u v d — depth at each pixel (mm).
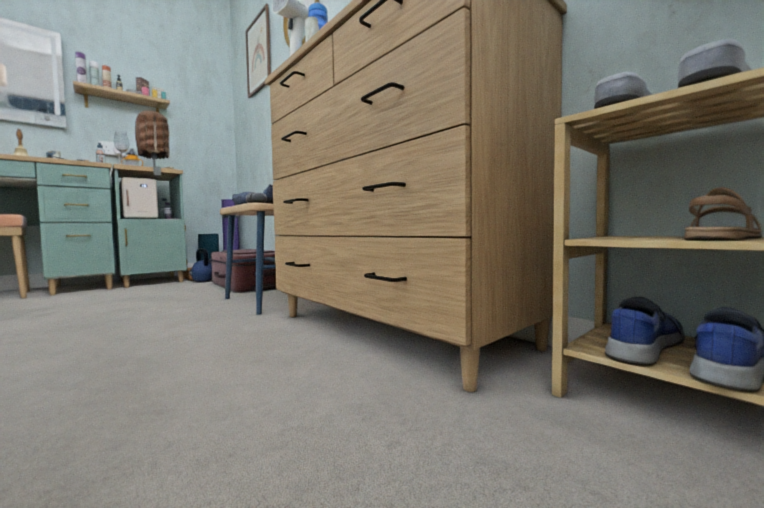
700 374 507
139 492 440
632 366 573
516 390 697
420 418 600
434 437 545
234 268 1854
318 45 991
